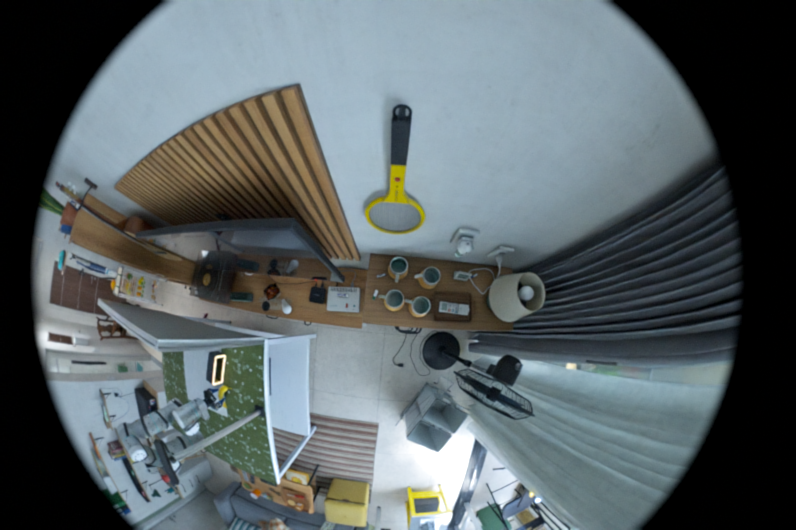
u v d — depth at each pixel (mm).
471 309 940
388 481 1362
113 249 406
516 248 764
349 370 1648
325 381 1620
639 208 261
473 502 1228
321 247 925
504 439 915
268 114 249
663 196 154
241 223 385
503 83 176
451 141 326
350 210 632
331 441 1469
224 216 600
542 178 353
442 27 111
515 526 963
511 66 141
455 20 96
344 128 316
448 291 960
